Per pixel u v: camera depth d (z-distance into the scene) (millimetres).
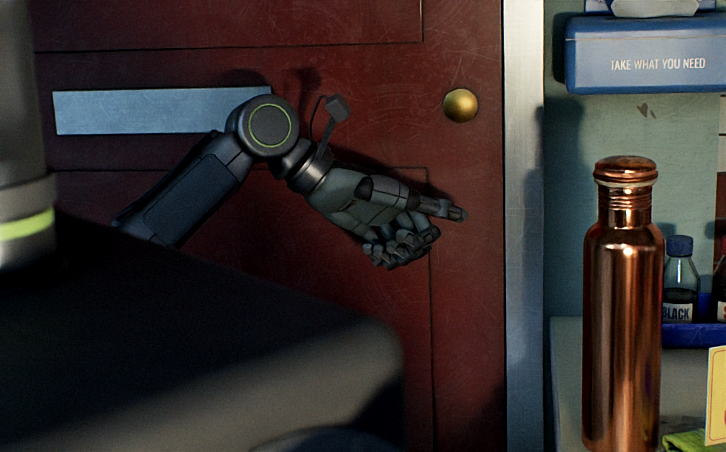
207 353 386
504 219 1464
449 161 1452
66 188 1533
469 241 1477
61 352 393
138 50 1468
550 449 1579
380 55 1428
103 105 1491
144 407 348
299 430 383
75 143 1520
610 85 1317
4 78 459
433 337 1521
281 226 1503
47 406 348
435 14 1404
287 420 378
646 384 1056
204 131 1481
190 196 1214
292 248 1509
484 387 1530
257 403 369
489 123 1431
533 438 1524
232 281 464
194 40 1451
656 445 1086
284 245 1510
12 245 462
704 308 1413
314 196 1280
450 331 1515
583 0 1407
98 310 435
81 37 1472
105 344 398
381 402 407
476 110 1421
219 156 1226
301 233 1502
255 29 1436
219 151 1227
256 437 371
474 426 1548
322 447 385
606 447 1076
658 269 1033
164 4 1444
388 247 1288
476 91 1422
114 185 1522
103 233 547
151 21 1453
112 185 1522
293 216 1497
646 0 1334
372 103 1446
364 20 1412
